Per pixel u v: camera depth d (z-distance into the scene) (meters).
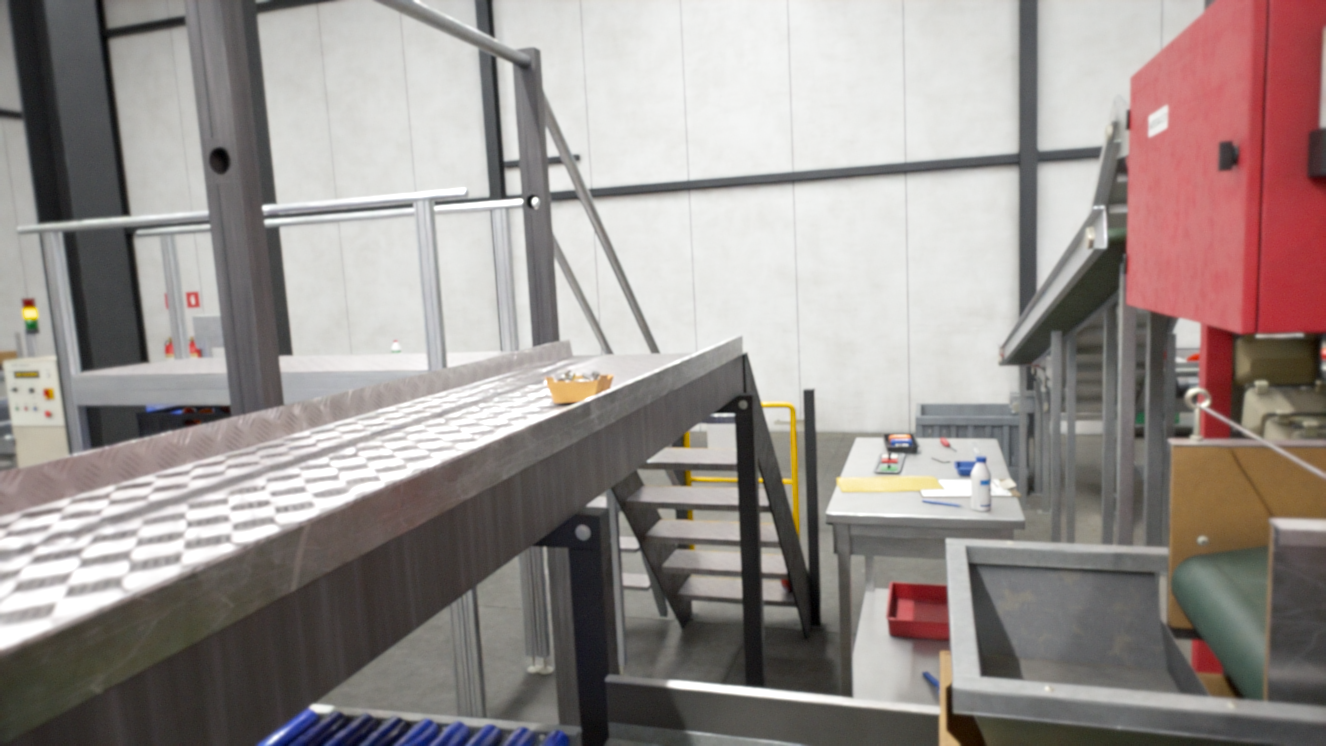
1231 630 0.871
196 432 1.405
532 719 3.337
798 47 8.171
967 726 1.111
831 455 7.566
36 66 4.617
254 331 1.569
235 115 1.525
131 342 4.846
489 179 9.145
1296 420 1.983
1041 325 4.059
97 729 0.610
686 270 8.787
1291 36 1.137
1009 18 7.611
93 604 0.772
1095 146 7.469
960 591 1.006
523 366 2.515
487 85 9.008
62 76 4.479
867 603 3.789
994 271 7.927
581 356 2.813
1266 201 1.170
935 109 7.890
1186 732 0.732
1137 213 1.795
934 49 7.824
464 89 9.242
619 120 8.783
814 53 8.136
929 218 8.031
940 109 7.877
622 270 3.408
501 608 4.469
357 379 3.129
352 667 0.877
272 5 9.698
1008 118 7.721
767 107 8.331
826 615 4.170
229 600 0.722
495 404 1.854
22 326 10.408
